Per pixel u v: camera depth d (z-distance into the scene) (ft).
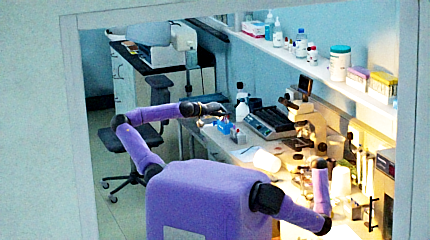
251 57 18.498
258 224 10.032
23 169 6.361
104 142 19.337
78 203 6.586
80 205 6.594
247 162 14.170
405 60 7.772
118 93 23.943
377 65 13.097
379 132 13.296
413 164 7.858
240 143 15.027
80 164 6.489
